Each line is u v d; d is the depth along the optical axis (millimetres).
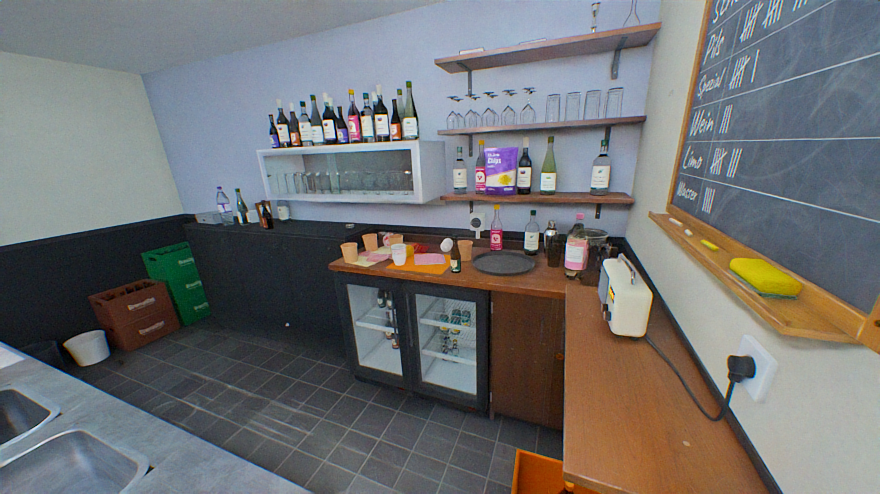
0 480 661
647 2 1353
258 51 2188
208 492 592
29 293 2243
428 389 1810
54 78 2272
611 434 565
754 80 577
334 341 2339
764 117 538
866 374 340
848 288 356
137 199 2774
